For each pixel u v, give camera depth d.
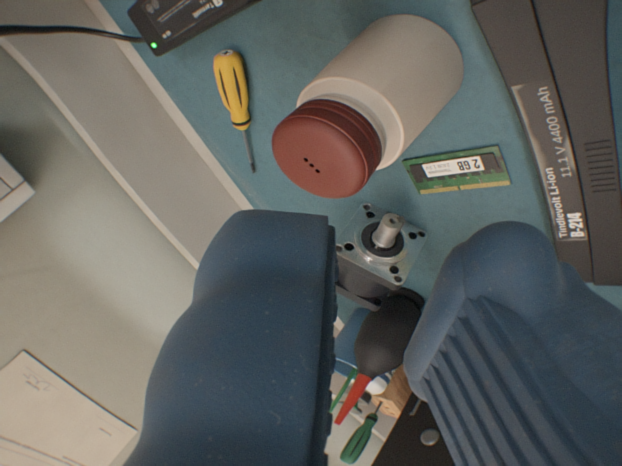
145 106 0.322
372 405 0.599
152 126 0.329
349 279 0.294
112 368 0.319
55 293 0.284
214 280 0.052
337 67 0.136
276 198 0.357
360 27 0.186
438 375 0.063
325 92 0.134
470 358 0.054
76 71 0.270
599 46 0.121
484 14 0.134
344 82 0.129
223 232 0.061
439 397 0.062
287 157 0.134
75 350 0.294
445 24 0.161
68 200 0.294
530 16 0.125
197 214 0.369
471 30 0.156
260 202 0.376
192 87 0.293
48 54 0.253
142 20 0.217
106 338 0.317
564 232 0.195
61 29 0.229
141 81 0.317
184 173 0.357
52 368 0.277
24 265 0.264
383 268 0.264
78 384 0.293
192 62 0.270
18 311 0.259
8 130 0.252
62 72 0.262
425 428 0.298
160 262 0.363
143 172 0.325
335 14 0.186
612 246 0.181
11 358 0.254
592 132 0.145
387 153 0.143
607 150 0.147
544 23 0.124
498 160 0.204
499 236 0.052
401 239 0.277
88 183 0.307
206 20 0.196
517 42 0.135
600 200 0.167
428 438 0.286
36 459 0.263
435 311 0.061
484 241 0.053
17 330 0.258
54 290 0.283
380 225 0.257
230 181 0.378
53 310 0.282
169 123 0.342
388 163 0.150
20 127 0.259
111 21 0.274
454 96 0.191
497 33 0.137
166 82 0.303
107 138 0.298
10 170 0.226
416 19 0.160
